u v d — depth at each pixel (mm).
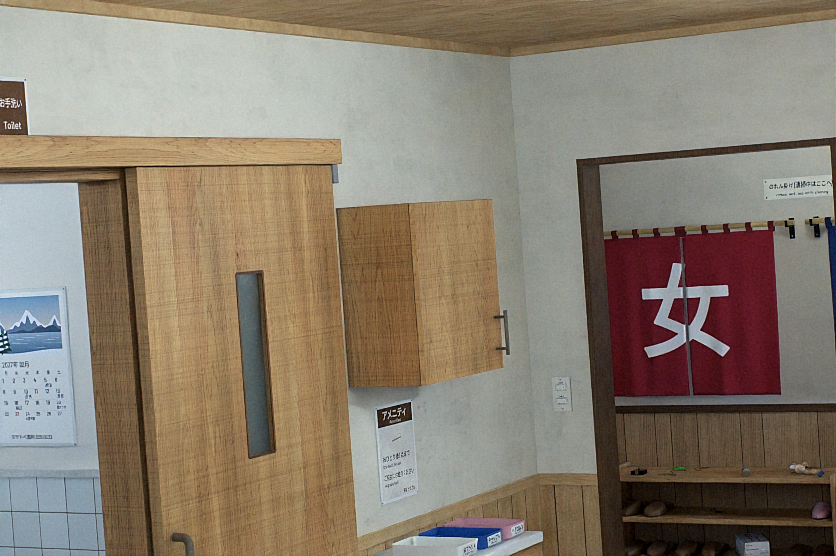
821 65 5702
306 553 4896
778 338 7834
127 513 4405
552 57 6155
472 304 5364
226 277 4632
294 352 4890
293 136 5035
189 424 4469
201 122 4663
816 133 5723
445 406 5726
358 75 5354
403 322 5122
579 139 6125
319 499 4965
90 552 4887
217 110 4727
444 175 5789
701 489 8119
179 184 4477
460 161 5888
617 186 8228
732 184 7960
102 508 4442
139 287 4349
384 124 5474
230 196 4664
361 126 5356
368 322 5179
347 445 5103
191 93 4631
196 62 4656
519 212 6249
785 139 5774
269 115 4936
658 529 8232
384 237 5136
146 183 4363
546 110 6178
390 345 5148
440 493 5673
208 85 4697
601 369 6176
